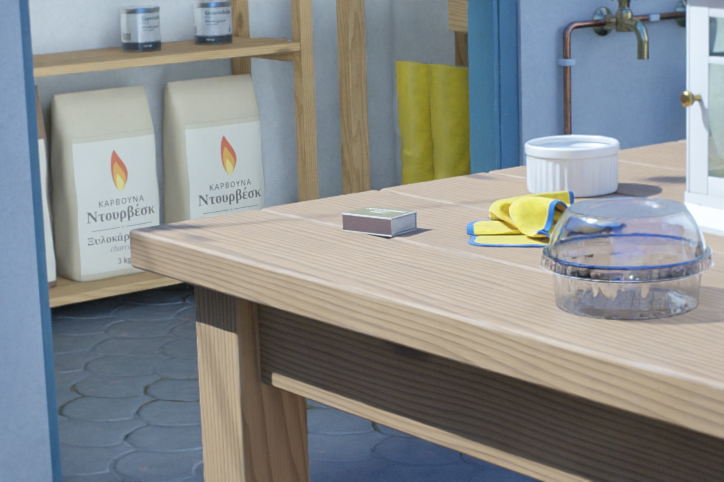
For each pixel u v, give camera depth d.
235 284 1.460
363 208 1.564
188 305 4.567
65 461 3.348
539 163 1.679
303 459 1.583
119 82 4.753
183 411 3.645
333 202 1.690
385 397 1.399
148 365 4.005
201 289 1.558
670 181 1.745
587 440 1.220
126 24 4.533
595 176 1.669
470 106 3.395
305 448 1.583
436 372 1.343
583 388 1.145
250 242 1.513
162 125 4.853
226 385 1.549
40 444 2.820
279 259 1.441
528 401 1.264
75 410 3.676
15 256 2.747
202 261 1.496
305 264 1.419
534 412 1.260
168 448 3.406
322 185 5.212
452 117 4.512
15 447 2.794
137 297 4.675
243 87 4.765
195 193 4.662
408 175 4.652
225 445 1.565
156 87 4.825
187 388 3.811
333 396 1.456
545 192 1.557
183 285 4.800
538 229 1.482
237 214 1.644
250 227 1.580
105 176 4.487
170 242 1.535
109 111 4.511
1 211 2.722
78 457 3.369
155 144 4.848
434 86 4.503
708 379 1.062
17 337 2.769
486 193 1.711
